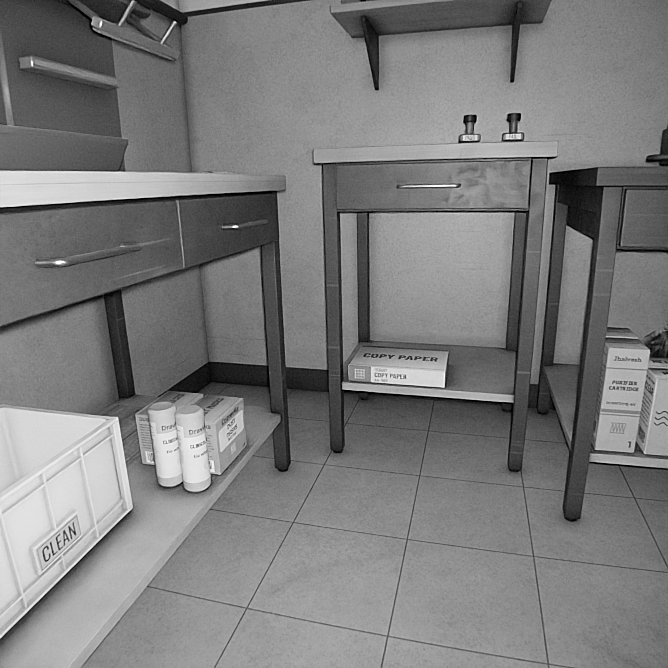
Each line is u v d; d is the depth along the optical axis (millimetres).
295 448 1720
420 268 1942
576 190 1381
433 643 963
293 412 1995
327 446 1729
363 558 1200
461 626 999
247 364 2252
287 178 1981
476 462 1602
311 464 1619
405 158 1354
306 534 1290
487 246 1856
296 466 1609
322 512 1377
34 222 591
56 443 1047
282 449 1552
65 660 714
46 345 1387
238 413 1279
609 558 1164
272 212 1311
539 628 985
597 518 1309
